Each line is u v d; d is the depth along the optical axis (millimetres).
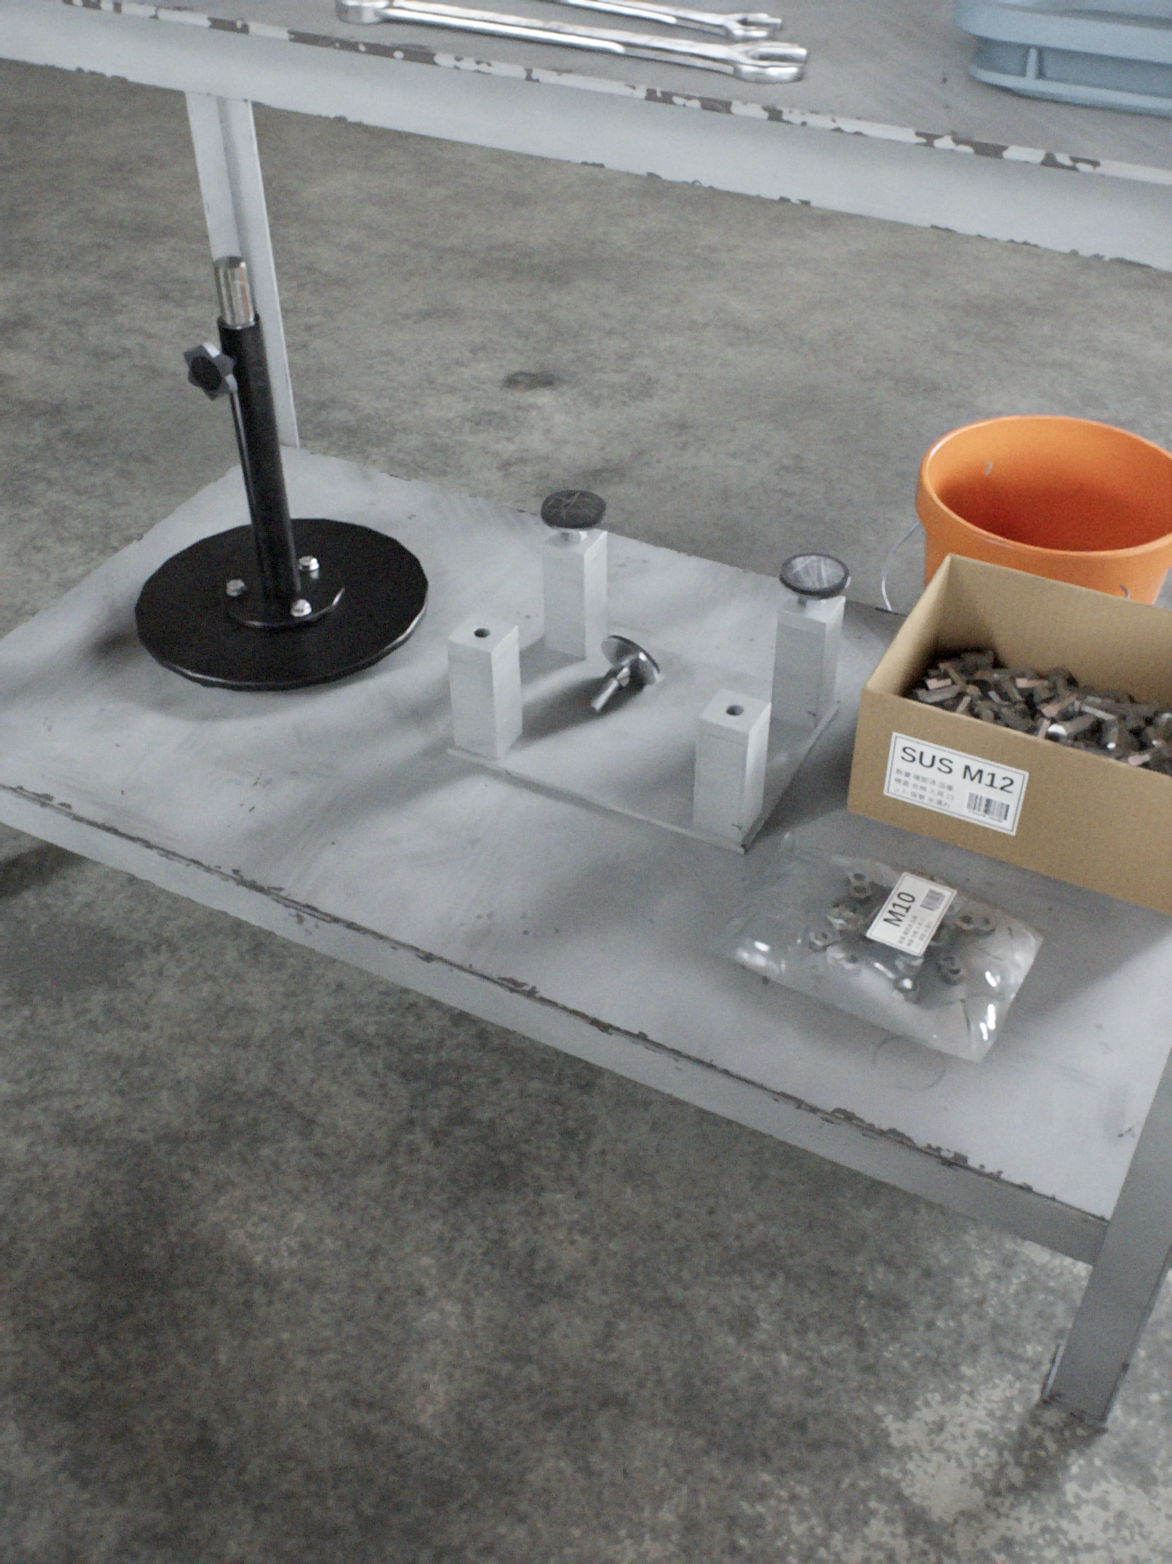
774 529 1980
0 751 1348
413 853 1250
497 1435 1110
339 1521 1066
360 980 1427
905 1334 1164
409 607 1463
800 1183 1263
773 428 2170
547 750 1333
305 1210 1248
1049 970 1152
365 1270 1208
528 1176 1270
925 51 697
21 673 1430
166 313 2457
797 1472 1088
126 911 1495
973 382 2264
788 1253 1215
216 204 1558
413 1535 1059
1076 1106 1061
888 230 2670
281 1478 1089
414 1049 1368
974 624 1363
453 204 2772
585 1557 1047
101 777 1322
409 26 731
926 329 2391
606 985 1145
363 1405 1127
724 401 2229
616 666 1377
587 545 1366
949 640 1385
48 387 2279
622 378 2283
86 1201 1256
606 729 1353
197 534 1600
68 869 1538
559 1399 1129
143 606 1468
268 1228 1236
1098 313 2426
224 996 1415
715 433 2161
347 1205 1251
